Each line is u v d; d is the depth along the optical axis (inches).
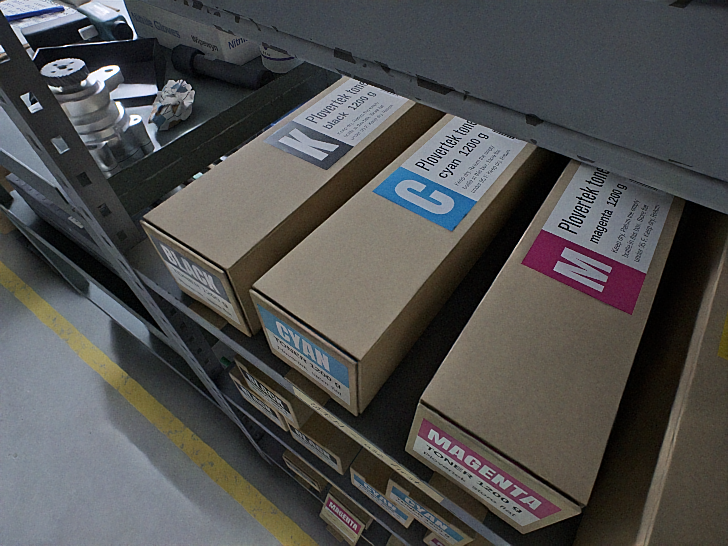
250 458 43.75
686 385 10.16
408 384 14.13
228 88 24.57
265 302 11.52
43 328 53.37
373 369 11.90
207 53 24.12
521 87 3.15
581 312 11.27
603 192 14.24
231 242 12.83
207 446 44.47
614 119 2.92
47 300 56.03
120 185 18.54
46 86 12.80
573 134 3.17
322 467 24.94
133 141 19.32
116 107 18.51
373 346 10.69
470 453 9.70
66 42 27.51
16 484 42.23
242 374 22.27
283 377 14.29
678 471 8.83
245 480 42.44
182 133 21.76
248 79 23.32
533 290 11.72
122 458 43.74
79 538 39.38
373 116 17.11
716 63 2.41
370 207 13.79
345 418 13.42
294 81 24.51
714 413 9.59
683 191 2.96
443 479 12.09
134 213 19.84
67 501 41.29
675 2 2.35
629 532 8.87
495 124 3.48
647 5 2.43
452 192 14.24
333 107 17.52
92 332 53.02
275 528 39.86
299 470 35.20
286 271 12.13
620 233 13.06
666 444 9.46
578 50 2.78
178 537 39.43
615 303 11.44
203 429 45.58
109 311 46.46
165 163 19.91
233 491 41.82
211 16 4.64
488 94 3.34
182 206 13.81
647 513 8.61
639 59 2.61
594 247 12.70
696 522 8.26
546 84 3.03
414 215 13.56
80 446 44.49
